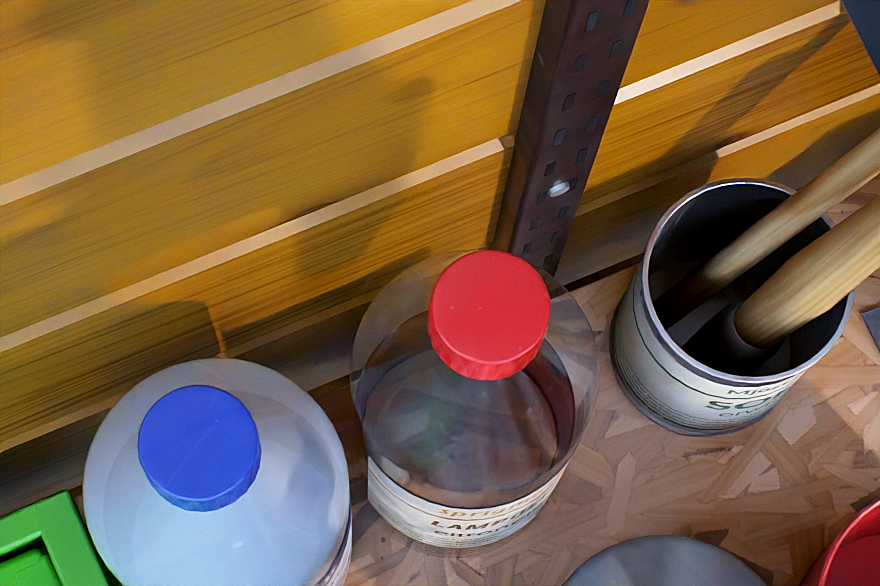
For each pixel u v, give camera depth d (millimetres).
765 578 853
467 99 622
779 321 776
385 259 757
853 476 864
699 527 857
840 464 865
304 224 678
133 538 658
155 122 534
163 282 672
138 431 656
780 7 667
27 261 594
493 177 714
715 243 855
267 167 605
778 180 909
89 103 503
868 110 854
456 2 542
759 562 854
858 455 866
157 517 645
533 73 619
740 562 792
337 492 677
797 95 782
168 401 612
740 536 856
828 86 789
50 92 487
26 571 759
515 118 661
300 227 678
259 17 497
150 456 608
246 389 667
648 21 624
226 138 567
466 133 654
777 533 857
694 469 862
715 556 788
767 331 787
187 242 640
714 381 771
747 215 814
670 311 839
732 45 695
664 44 653
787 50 717
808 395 871
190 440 610
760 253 786
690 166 822
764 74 734
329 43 532
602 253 900
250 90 550
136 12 465
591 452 863
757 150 839
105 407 793
